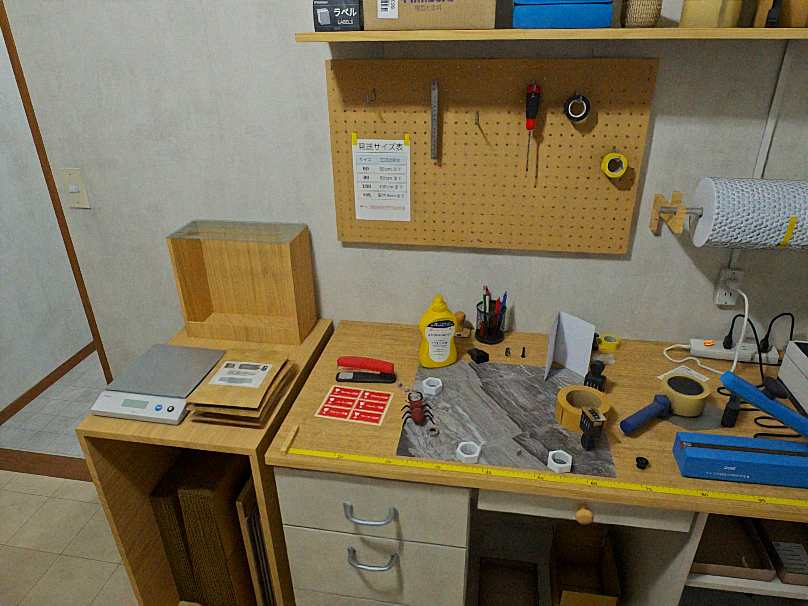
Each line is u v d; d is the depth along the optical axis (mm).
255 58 1356
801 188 1093
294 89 1374
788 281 1382
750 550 1208
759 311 1429
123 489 1362
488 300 1489
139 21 1361
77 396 2695
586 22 1057
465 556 1181
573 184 1339
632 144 1276
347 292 1607
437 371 1390
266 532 1253
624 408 1245
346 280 1590
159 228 1616
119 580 1778
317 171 1459
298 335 1499
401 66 1284
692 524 1078
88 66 1434
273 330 1506
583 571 1649
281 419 1279
